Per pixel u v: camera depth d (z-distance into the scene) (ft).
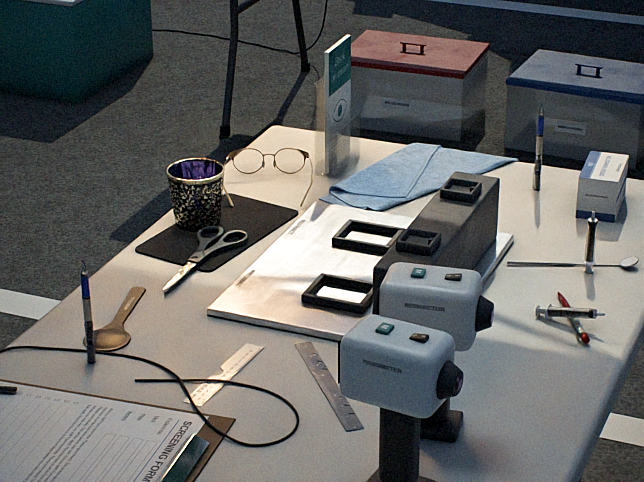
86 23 15.738
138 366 6.358
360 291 6.871
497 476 5.634
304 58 16.663
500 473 5.651
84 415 5.996
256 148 8.495
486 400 6.109
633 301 6.860
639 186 8.008
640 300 6.868
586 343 6.498
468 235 6.861
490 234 7.235
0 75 16.129
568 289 6.966
